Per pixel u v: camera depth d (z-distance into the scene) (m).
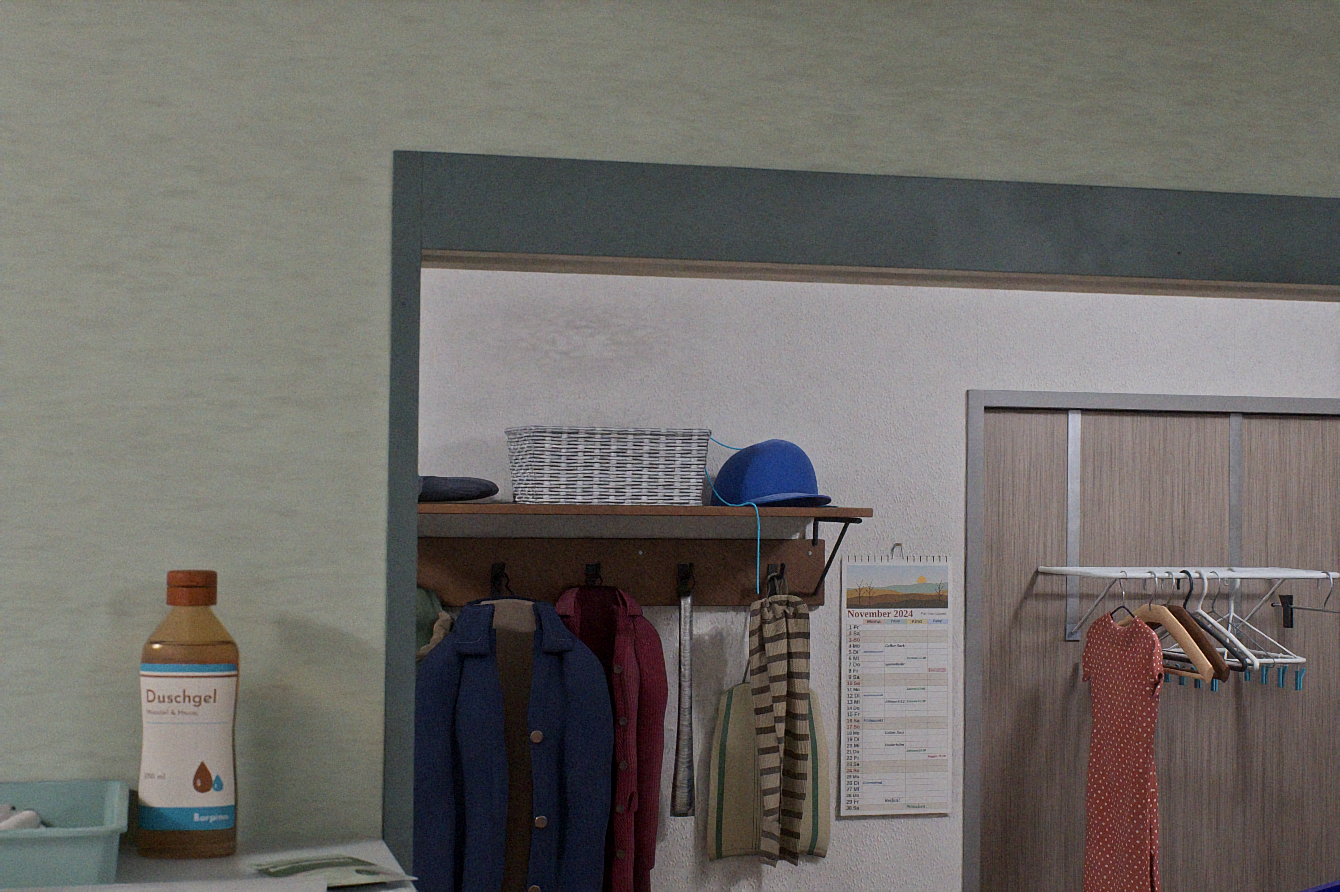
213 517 1.444
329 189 1.468
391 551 1.471
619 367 3.692
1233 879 4.001
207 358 1.445
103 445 1.427
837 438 3.789
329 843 1.436
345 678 1.465
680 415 3.718
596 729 3.444
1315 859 4.045
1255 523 4.026
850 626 3.783
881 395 3.812
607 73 1.519
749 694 3.718
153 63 1.440
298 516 1.459
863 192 1.562
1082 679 3.785
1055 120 1.606
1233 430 4.014
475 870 3.393
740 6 1.545
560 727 3.446
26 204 1.418
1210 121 1.638
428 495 3.372
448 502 3.613
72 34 1.427
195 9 1.448
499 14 1.500
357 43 1.475
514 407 3.644
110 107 1.433
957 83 1.586
